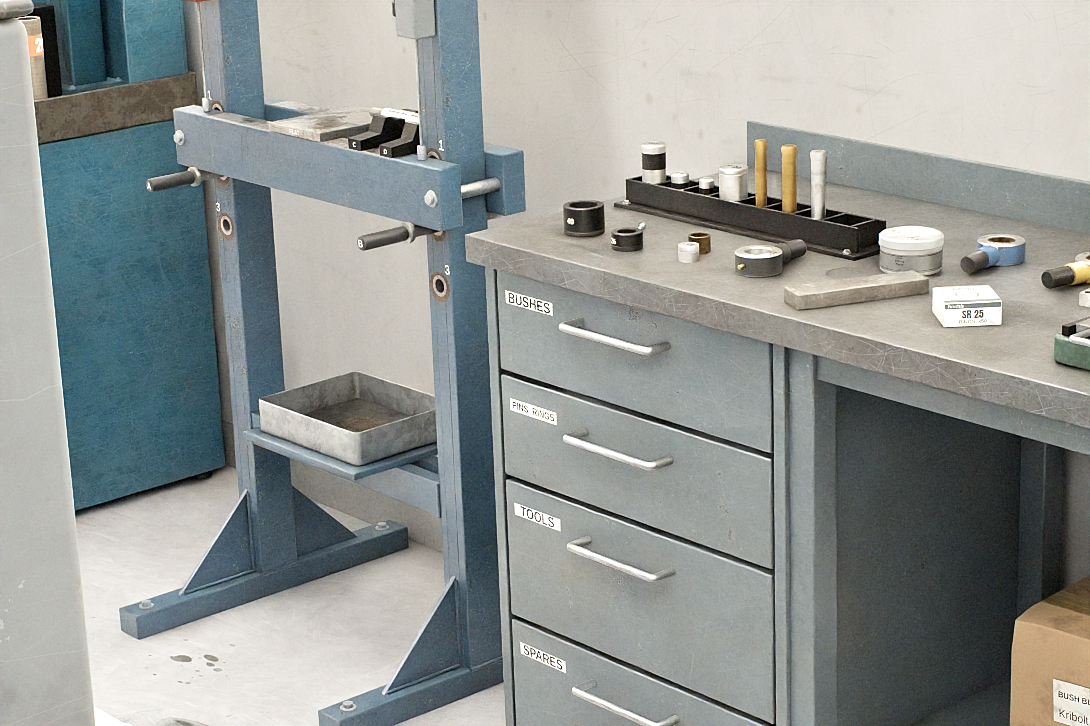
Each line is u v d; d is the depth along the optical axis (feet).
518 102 13.828
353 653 13.944
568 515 11.388
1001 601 11.421
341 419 13.984
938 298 9.714
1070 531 11.473
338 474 13.324
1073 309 9.815
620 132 13.233
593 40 13.231
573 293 11.000
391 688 13.067
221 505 16.339
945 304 9.608
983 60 11.238
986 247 10.434
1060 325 9.610
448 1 12.266
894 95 11.693
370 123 13.176
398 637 14.138
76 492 16.123
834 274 10.449
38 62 15.478
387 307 15.237
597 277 10.696
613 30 13.093
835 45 11.908
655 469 10.843
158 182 13.760
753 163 12.461
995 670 11.501
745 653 10.662
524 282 11.248
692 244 10.729
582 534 11.341
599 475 11.149
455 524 13.109
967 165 11.398
